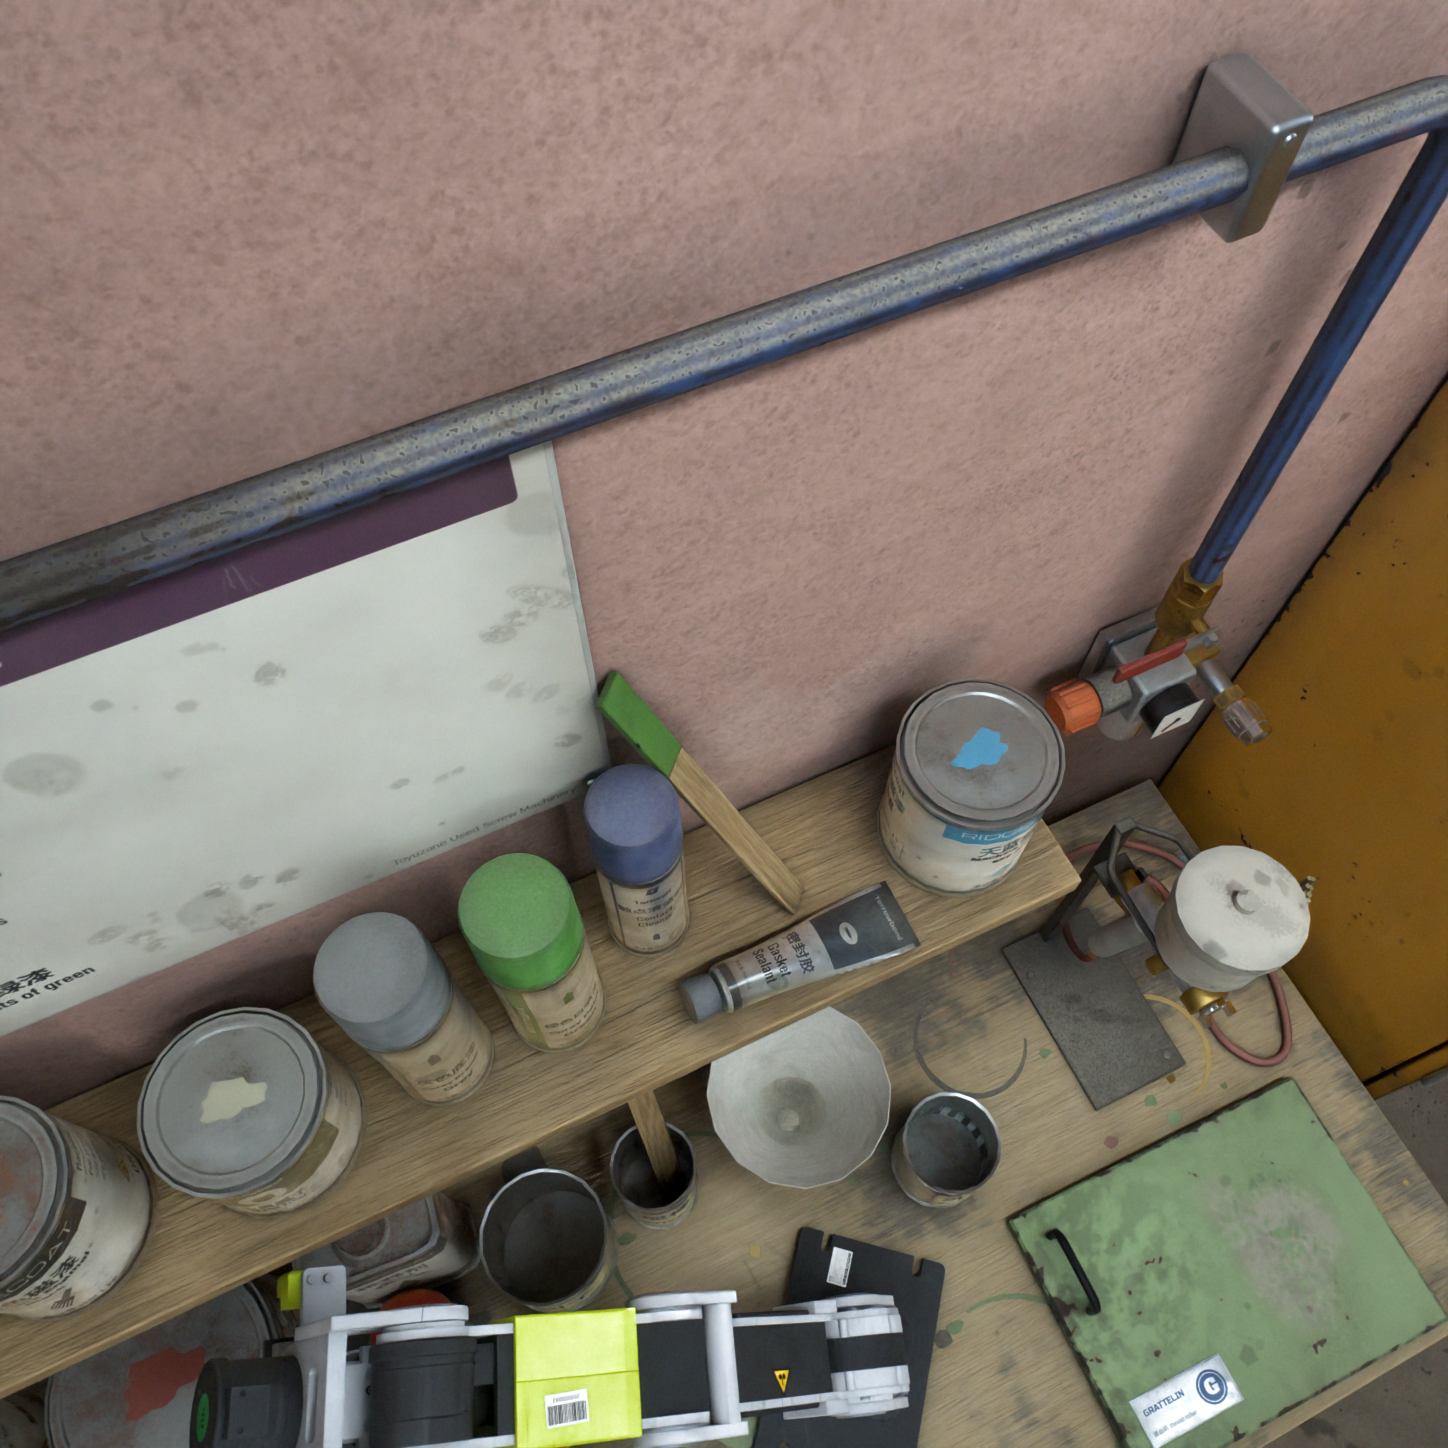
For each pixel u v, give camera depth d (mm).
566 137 399
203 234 372
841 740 905
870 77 433
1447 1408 1752
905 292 465
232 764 589
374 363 440
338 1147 772
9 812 546
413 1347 662
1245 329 681
